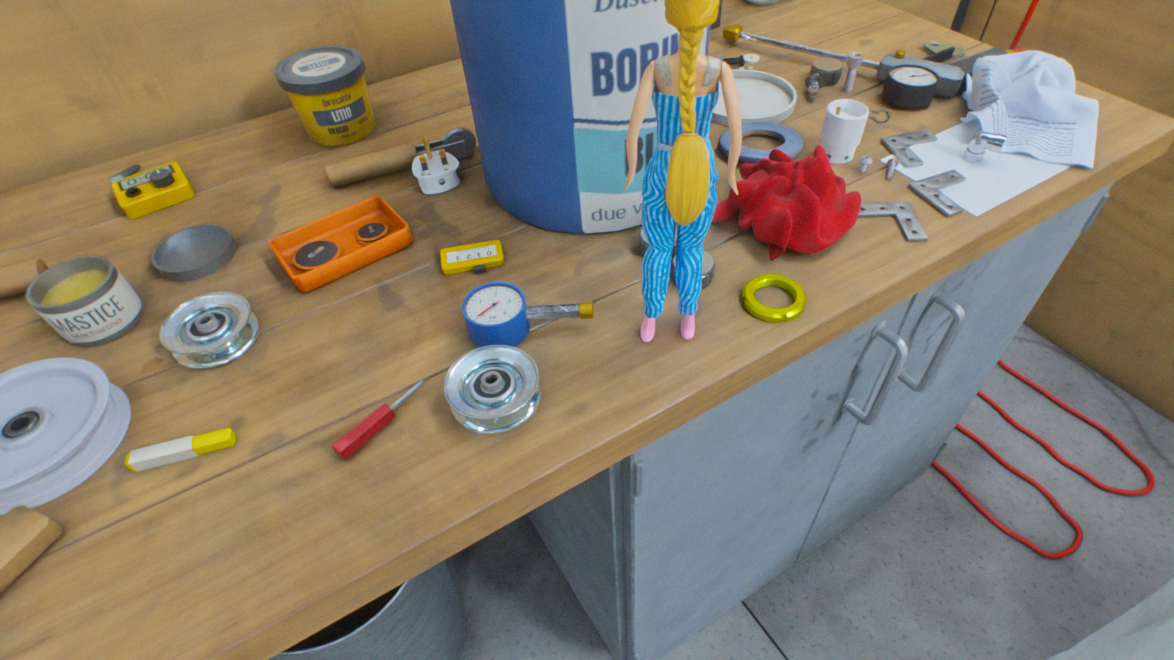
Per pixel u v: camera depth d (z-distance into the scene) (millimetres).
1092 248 1529
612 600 916
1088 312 1602
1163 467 1464
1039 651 1219
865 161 701
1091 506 1408
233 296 584
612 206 632
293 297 611
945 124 772
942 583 1309
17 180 766
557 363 545
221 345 544
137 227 694
